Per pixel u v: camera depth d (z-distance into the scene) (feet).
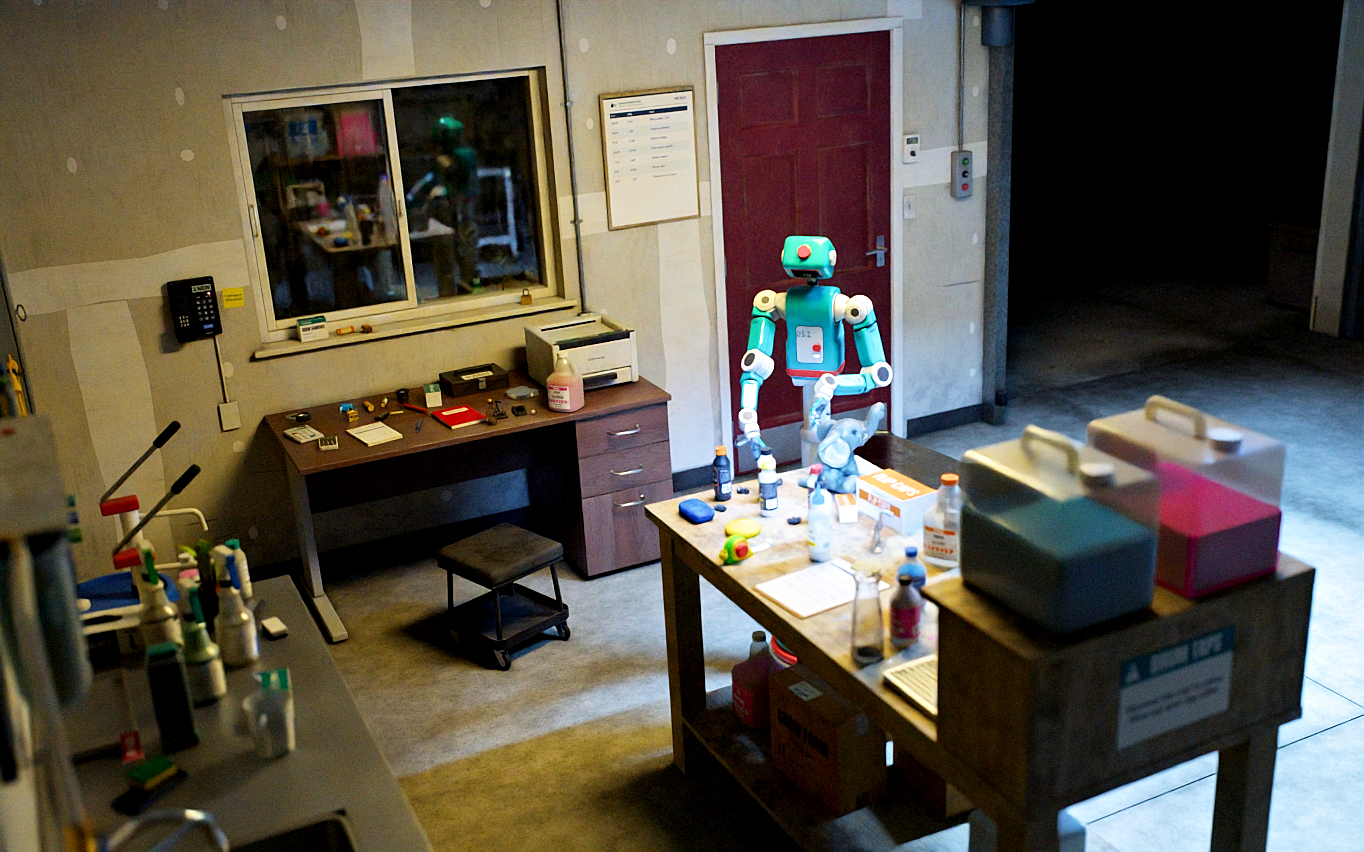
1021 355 27.776
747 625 17.643
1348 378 25.534
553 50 18.989
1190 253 35.146
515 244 23.039
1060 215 37.328
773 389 22.223
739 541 12.476
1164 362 26.927
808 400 15.287
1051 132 36.442
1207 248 35.565
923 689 10.169
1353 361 26.446
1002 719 8.898
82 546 18.065
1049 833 9.185
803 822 12.537
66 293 17.107
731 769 13.398
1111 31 38.065
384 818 9.116
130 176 17.053
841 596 11.763
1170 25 31.390
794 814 12.655
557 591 17.303
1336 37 84.606
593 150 19.666
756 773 13.292
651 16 19.482
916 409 23.625
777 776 13.230
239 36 17.154
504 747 15.257
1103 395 25.281
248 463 18.732
